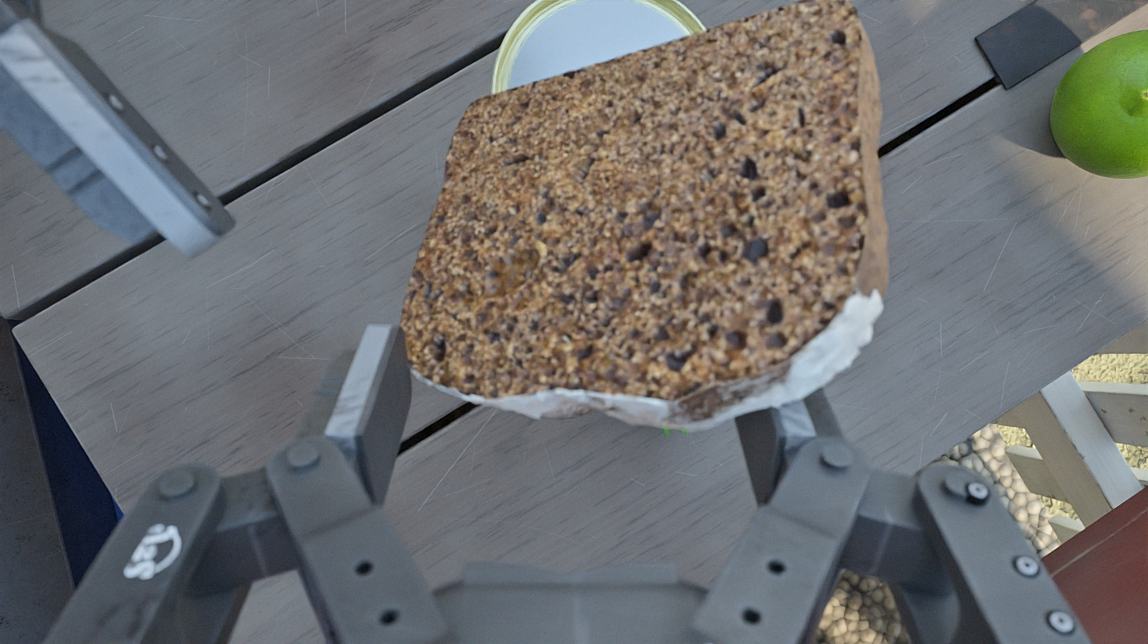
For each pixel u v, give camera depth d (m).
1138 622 0.353
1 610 0.729
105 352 0.314
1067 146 0.314
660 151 0.163
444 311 0.174
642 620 0.103
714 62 0.167
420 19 0.328
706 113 0.161
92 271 0.317
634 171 0.164
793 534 0.108
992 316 0.340
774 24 0.163
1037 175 0.344
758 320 0.133
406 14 0.328
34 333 0.312
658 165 0.161
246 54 0.323
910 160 0.340
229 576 0.127
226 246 0.319
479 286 0.172
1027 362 0.340
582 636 0.101
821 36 0.155
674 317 0.142
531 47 0.241
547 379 0.149
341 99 0.325
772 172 0.146
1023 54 0.344
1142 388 0.714
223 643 0.124
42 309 0.324
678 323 0.141
